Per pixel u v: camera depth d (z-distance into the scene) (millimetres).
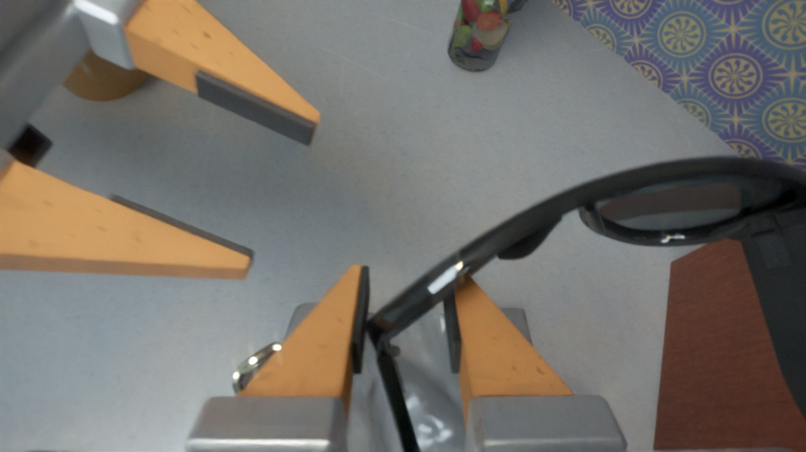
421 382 383
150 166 449
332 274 430
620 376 429
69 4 104
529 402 82
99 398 357
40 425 343
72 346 370
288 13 566
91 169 439
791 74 486
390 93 535
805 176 113
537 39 614
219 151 468
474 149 518
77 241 88
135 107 476
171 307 395
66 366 363
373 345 109
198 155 463
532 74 584
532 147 532
